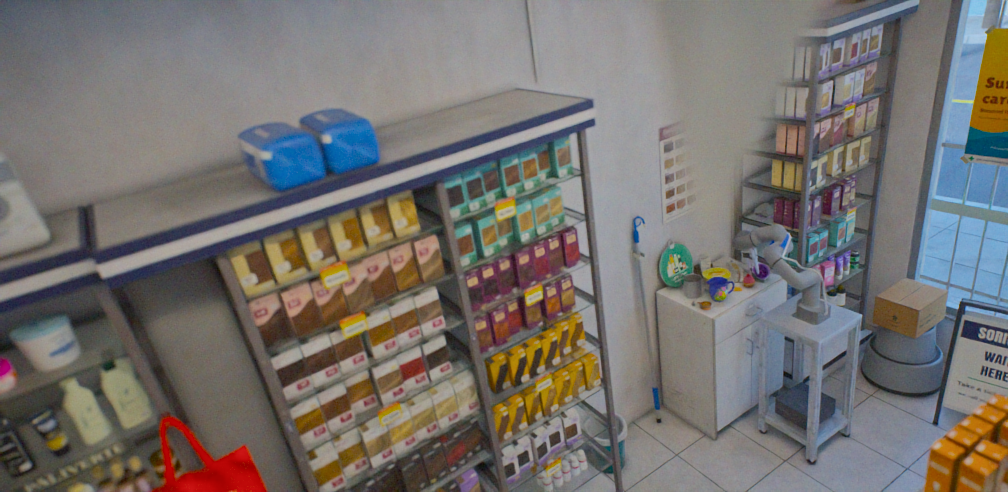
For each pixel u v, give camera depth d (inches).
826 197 142.08
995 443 79.30
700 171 13.69
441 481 105.25
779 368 149.80
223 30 80.52
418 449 94.80
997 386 131.74
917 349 145.74
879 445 137.74
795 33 11.15
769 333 132.92
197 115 81.64
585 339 114.63
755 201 153.88
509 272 96.81
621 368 145.12
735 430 146.77
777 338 145.30
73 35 72.95
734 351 137.03
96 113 76.05
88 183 77.63
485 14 99.62
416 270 87.41
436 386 96.79
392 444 93.80
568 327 109.12
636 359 147.24
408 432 94.03
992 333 130.39
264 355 76.69
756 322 138.45
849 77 130.48
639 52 119.74
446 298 100.24
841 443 139.46
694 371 141.58
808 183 131.75
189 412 92.45
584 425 139.84
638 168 128.89
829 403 137.01
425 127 90.70
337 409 86.21
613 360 142.68
